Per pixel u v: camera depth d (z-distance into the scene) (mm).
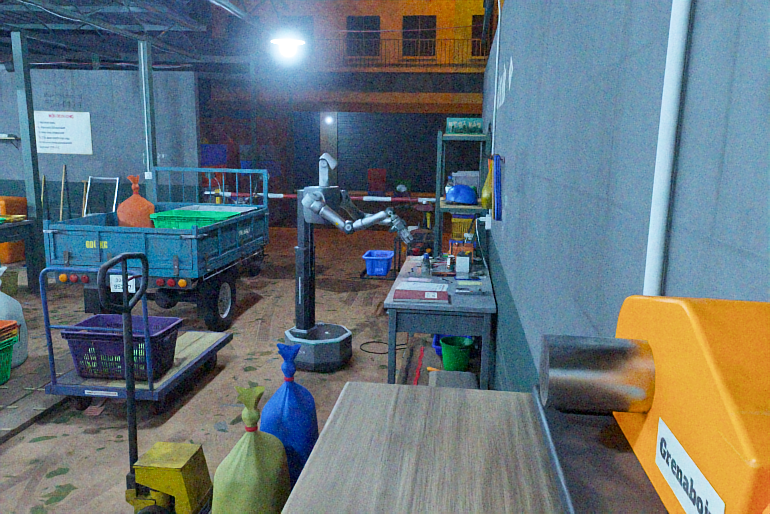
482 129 4752
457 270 4210
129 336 2556
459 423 271
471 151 21389
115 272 3532
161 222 5673
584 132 1138
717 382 160
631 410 215
